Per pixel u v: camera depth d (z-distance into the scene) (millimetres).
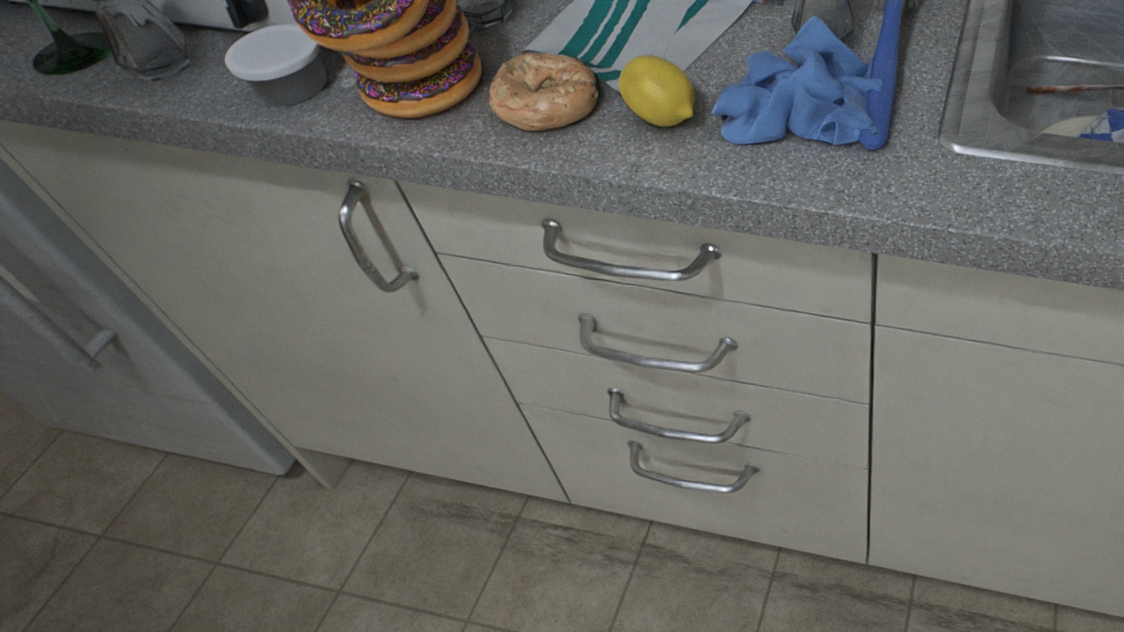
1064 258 658
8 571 1434
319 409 1275
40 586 1417
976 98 763
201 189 911
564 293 911
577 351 993
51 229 1058
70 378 1361
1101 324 766
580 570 1425
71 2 852
